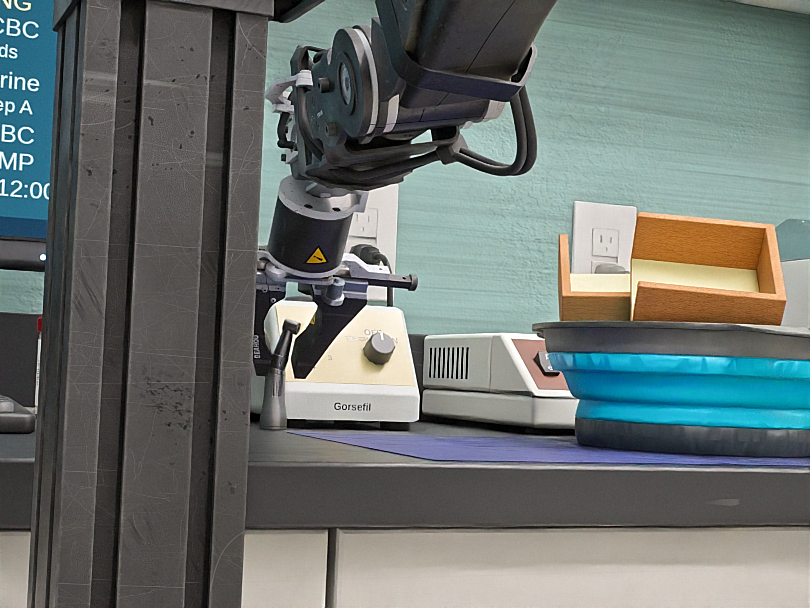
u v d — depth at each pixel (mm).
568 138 1491
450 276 1432
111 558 431
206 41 439
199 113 438
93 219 423
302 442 871
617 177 1513
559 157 1486
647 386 892
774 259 896
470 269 1441
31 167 1099
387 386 1107
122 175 436
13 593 659
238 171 442
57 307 444
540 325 947
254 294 443
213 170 448
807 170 1611
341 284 983
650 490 764
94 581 429
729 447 885
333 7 1392
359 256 1359
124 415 433
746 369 868
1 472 632
